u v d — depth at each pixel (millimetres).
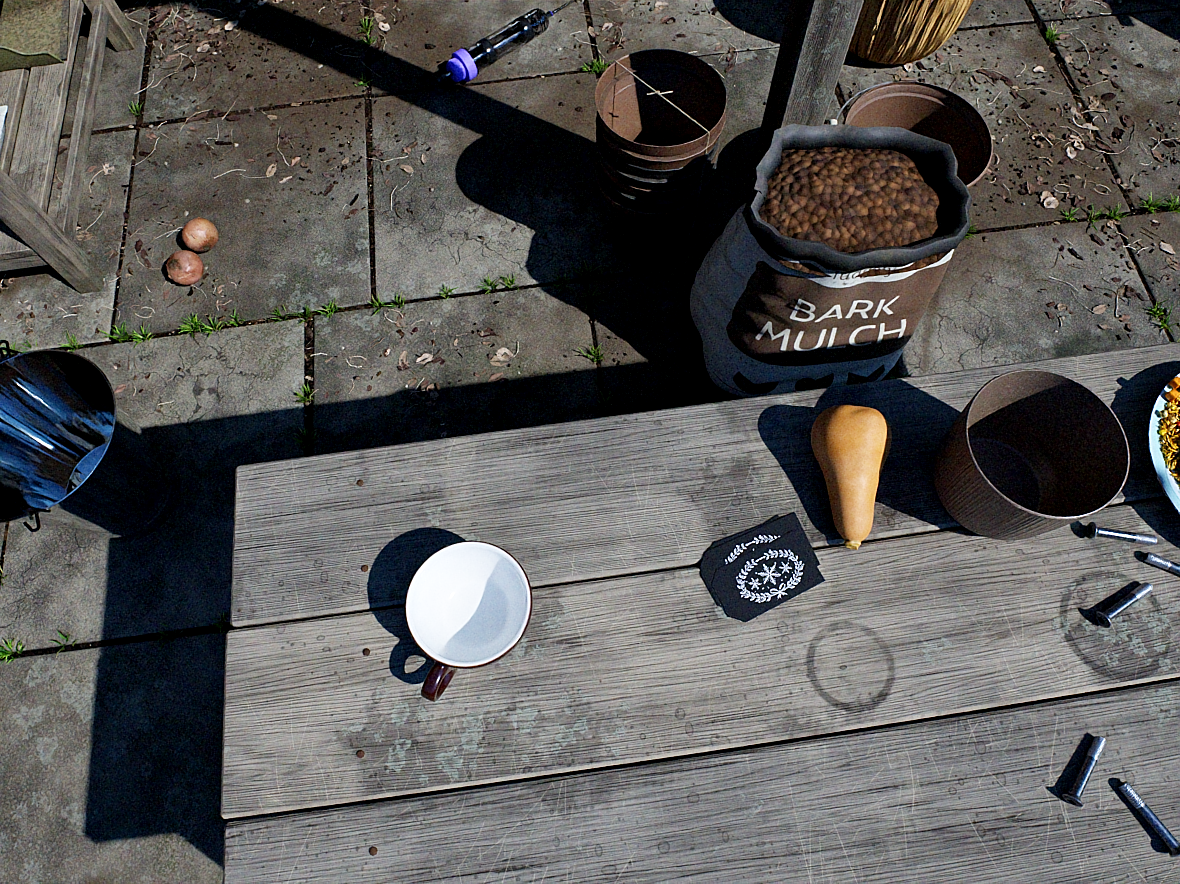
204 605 1466
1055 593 669
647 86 1502
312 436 1600
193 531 1522
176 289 1736
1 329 1709
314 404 1623
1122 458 607
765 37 1989
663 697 645
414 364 1652
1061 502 673
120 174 1868
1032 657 650
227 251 1773
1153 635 654
